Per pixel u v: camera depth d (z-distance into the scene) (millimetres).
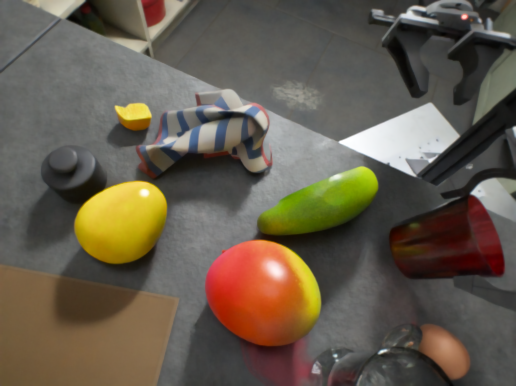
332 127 1604
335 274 393
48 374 320
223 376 338
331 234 414
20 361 322
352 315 376
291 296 281
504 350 378
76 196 378
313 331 364
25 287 350
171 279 371
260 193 427
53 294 350
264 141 461
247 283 287
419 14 378
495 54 369
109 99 463
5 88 452
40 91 456
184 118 417
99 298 353
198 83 491
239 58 1726
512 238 438
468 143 774
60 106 450
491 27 363
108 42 505
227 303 290
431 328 353
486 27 366
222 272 306
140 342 340
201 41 1748
